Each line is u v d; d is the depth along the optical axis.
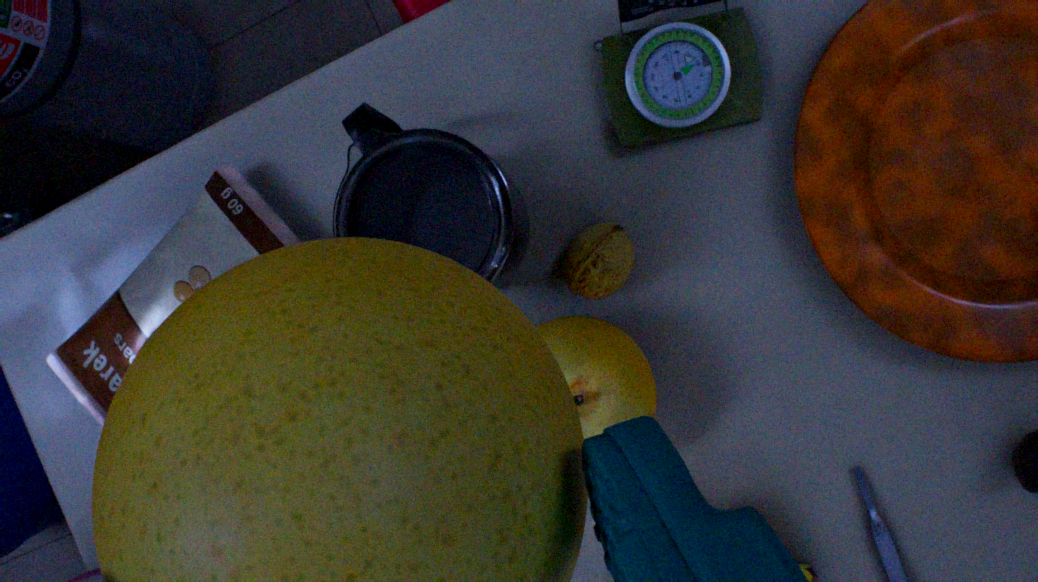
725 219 0.451
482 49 0.466
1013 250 0.424
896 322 0.424
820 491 0.451
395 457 0.103
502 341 0.124
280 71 1.254
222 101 1.271
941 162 0.427
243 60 1.262
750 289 0.451
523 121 0.465
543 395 0.125
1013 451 0.435
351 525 0.099
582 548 0.474
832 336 0.446
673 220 0.455
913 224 0.431
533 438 0.118
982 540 0.440
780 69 0.442
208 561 0.100
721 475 0.459
